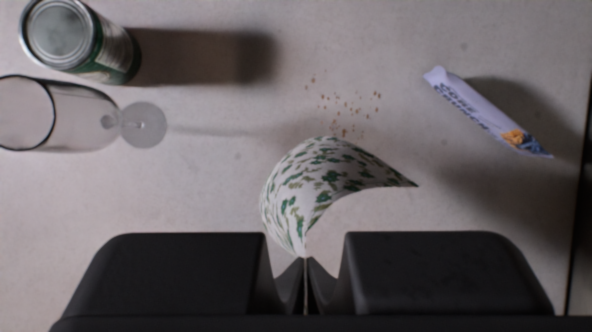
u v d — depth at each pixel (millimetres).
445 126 473
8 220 480
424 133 474
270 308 53
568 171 477
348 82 470
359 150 290
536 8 465
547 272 485
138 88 470
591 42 467
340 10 465
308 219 168
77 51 361
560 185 478
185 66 468
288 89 470
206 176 477
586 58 469
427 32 466
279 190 235
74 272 484
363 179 224
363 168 250
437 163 476
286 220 200
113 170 476
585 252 472
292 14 465
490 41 467
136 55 451
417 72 469
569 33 467
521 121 473
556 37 467
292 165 259
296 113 472
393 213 480
